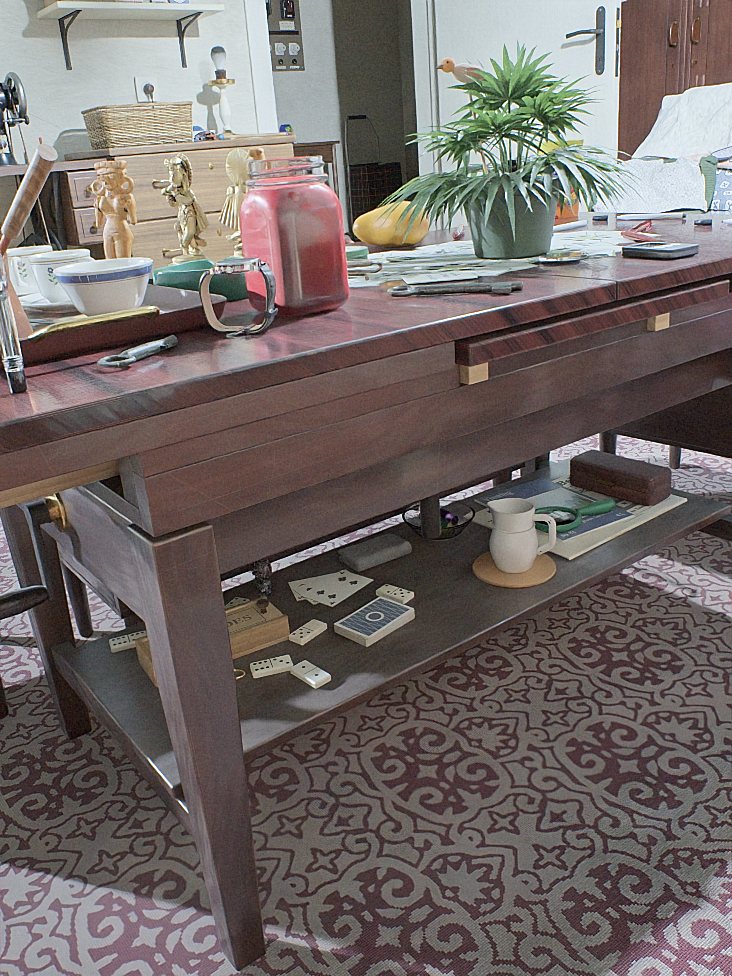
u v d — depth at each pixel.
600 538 1.266
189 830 0.838
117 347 0.710
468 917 0.870
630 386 1.118
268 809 1.038
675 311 0.968
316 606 1.149
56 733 1.209
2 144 2.610
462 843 0.964
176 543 0.657
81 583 1.418
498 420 0.838
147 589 0.684
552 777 1.053
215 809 0.752
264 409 0.635
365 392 0.731
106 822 1.036
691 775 1.036
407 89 6.383
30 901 0.930
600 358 0.909
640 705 1.171
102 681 1.018
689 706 1.160
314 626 1.084
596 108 3.350
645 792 1.016
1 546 1.837
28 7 2.823
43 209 2.857
